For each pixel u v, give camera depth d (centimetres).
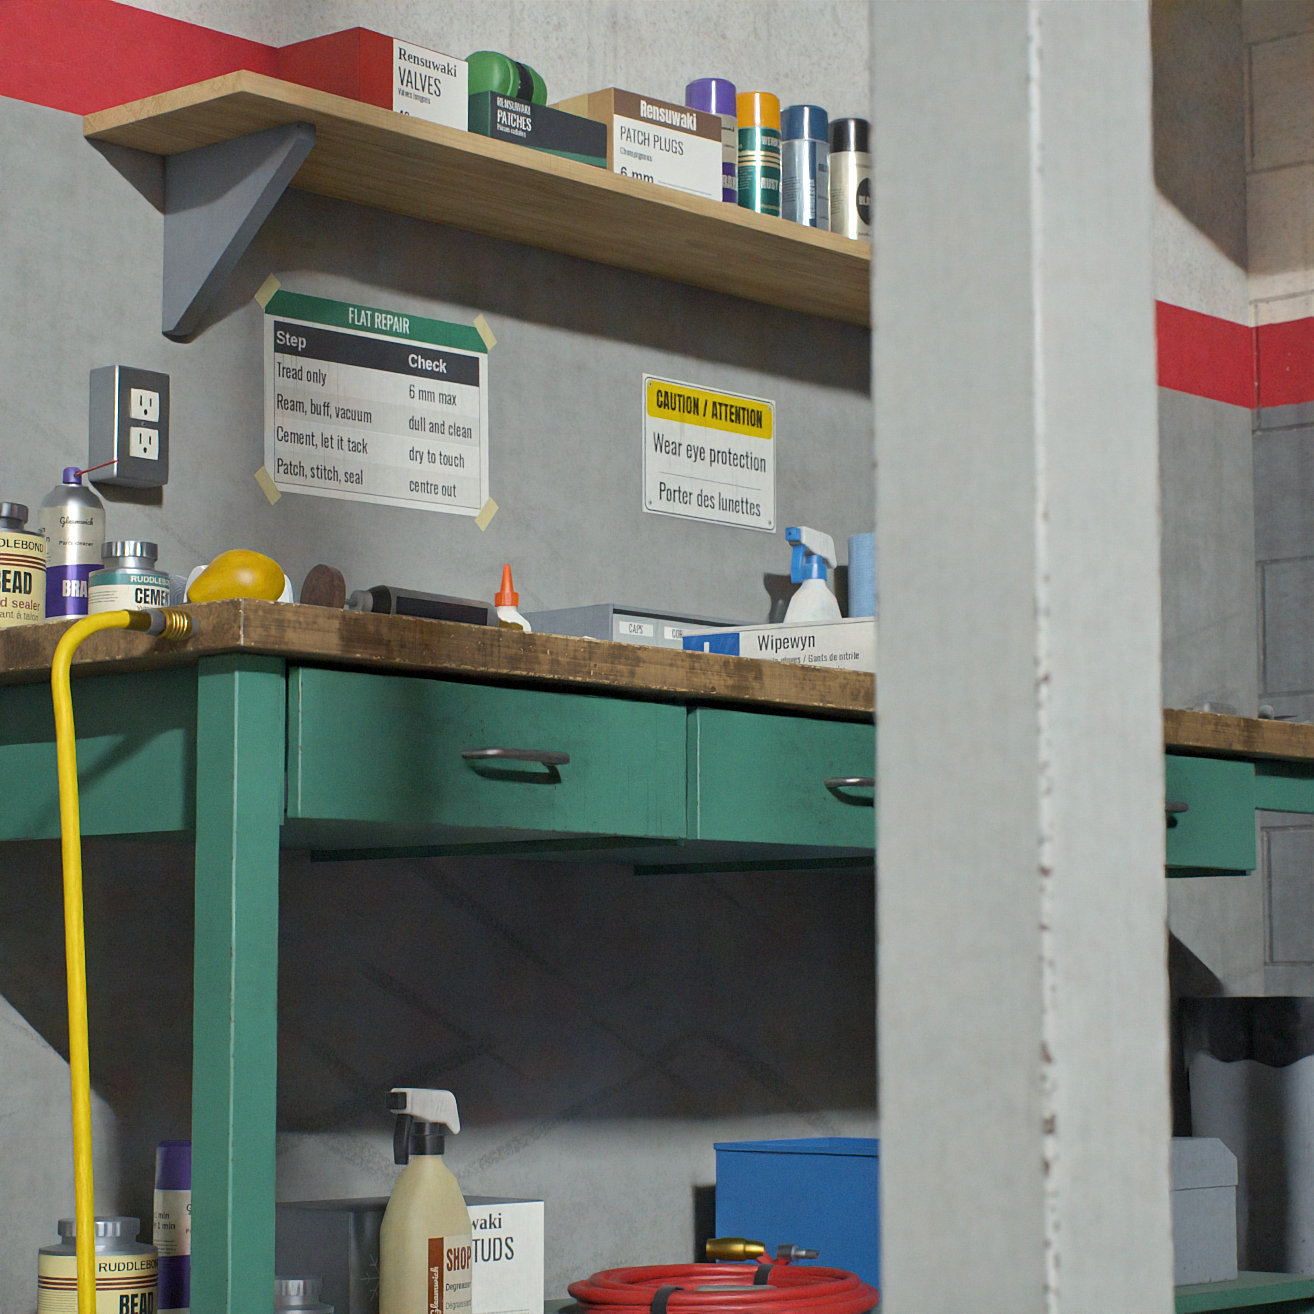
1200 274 492.0
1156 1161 137.1
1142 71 142.5
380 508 361.0
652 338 397.3
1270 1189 435.8
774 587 411.2
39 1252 297.3
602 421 389.4
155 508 337.1
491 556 373.6
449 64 350.5
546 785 290.1
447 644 278.8
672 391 399.0
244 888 264.4
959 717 136.3
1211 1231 385.9
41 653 278.9
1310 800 391.7
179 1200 308.7
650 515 394.6
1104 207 139.5
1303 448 493.2
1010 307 136.2
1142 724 138.7
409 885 360.1
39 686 290.3
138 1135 329.4
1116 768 137.0
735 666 306.9
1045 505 134.6
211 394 343.9
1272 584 495.0
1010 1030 133.3
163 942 333.7
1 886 319.1
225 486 344.4
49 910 323.2
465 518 370.9
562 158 350.4
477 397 373.6
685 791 304.0
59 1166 321.8
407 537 363.8
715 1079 395.9
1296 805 389.2
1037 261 135.6
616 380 391.8
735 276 398.2
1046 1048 132.1
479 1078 366.0
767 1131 402.4
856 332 427.7
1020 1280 132.0
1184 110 492.0
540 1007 374.1
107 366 330.1
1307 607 490.6
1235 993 484.5
